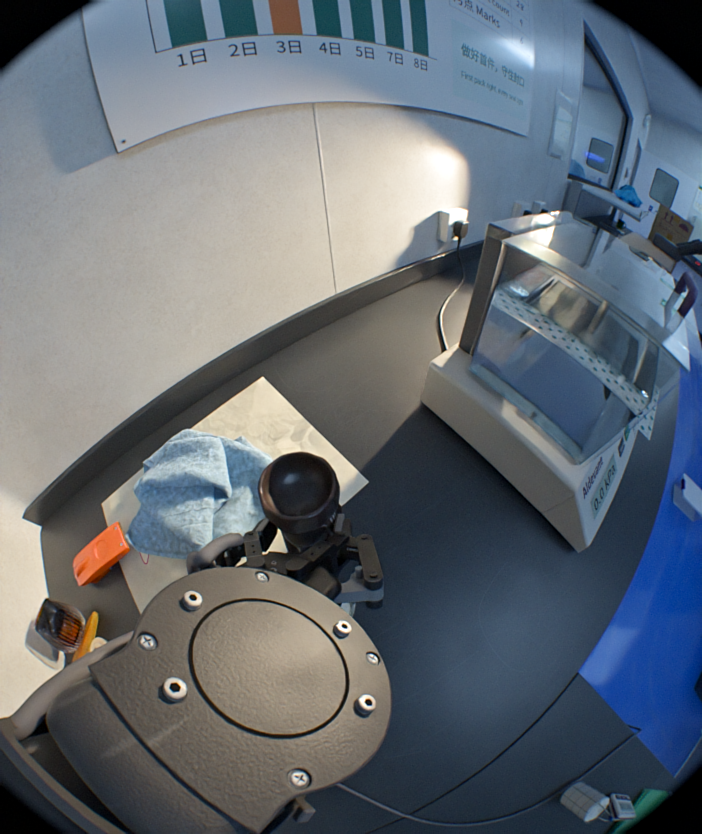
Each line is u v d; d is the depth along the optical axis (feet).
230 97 0.593
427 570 1.079
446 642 0.900
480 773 0.495
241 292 1.445
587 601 0.856
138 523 1.230
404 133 1.154
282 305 1.688
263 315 1.652
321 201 1.302
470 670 0.814
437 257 2.155
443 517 1.196
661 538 2.843
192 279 1.206
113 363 1.187
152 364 1.364
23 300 0.638
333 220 1.442
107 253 0.826
